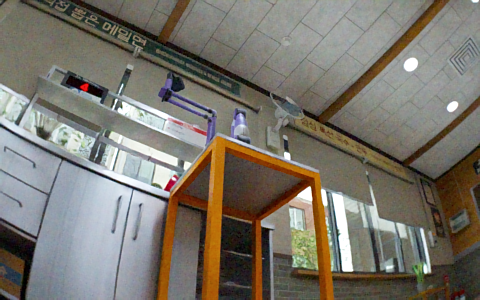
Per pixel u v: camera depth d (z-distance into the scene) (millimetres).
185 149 2073
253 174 1266
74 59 2236
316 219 1108
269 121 3183
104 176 1278
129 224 1204
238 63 3206
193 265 1239
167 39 2926
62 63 2141
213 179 979
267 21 2866
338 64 3178
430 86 3332
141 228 1224
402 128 3854
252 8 2777
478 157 4139
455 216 4027
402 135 3954
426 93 3412
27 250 1066
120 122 1910
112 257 1066
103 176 1278
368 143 4056
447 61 3043
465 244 3626
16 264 870
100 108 1828
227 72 3259
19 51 1941
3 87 1686
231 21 2874
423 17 2656
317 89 3420
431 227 3811
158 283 1070
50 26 2275
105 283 974
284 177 1281
